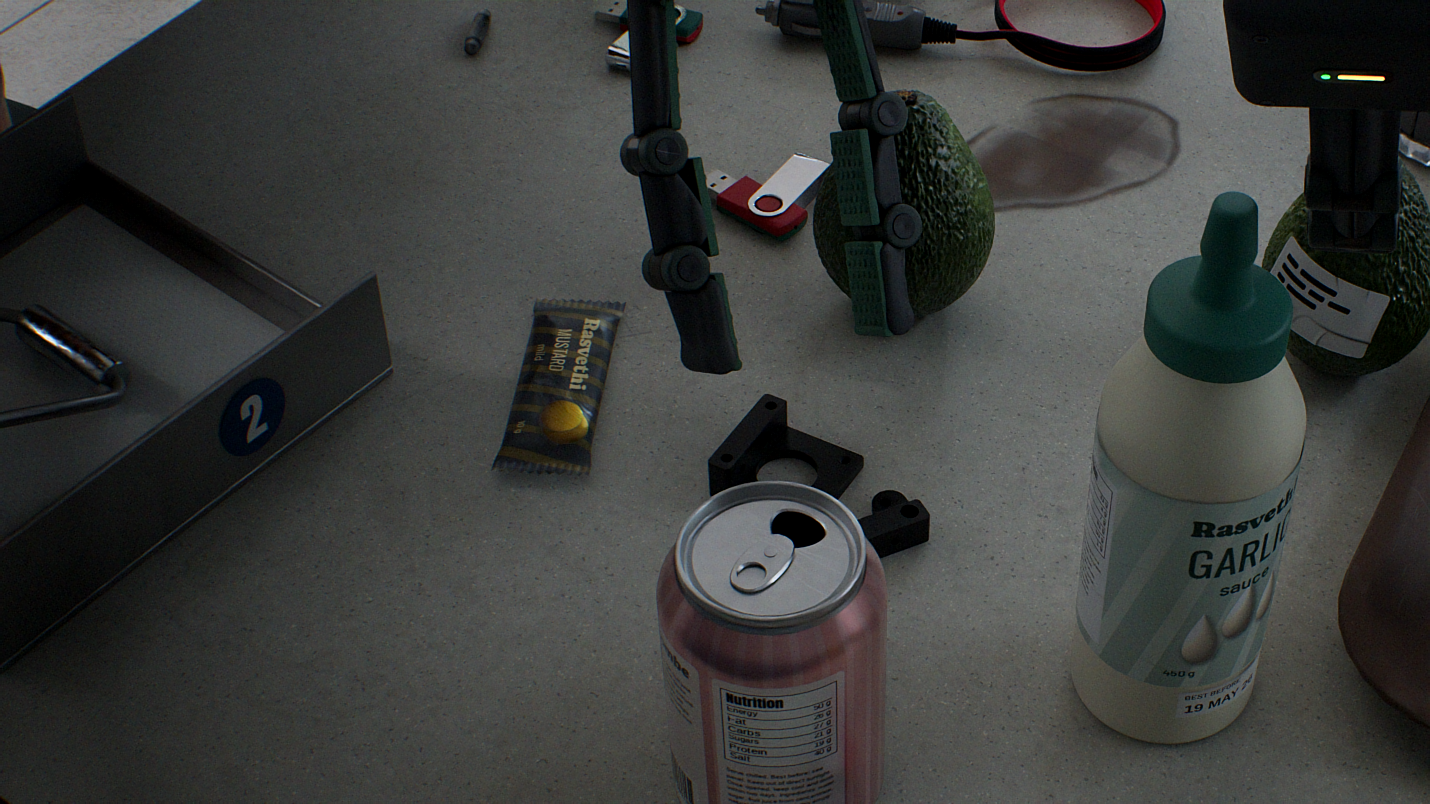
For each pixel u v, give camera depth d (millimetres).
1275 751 722
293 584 744
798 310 865
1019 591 766
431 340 839
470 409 813
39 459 769
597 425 811
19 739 685
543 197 906
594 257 881
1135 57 1001
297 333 766
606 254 882
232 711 702
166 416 790
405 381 821
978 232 829
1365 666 725
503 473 790
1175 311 620
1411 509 782
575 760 699
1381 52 495
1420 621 763
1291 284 818
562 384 812
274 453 783
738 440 786
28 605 702
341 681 715
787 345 850
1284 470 645
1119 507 655
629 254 883
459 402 815
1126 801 704
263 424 770
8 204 854
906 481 801
